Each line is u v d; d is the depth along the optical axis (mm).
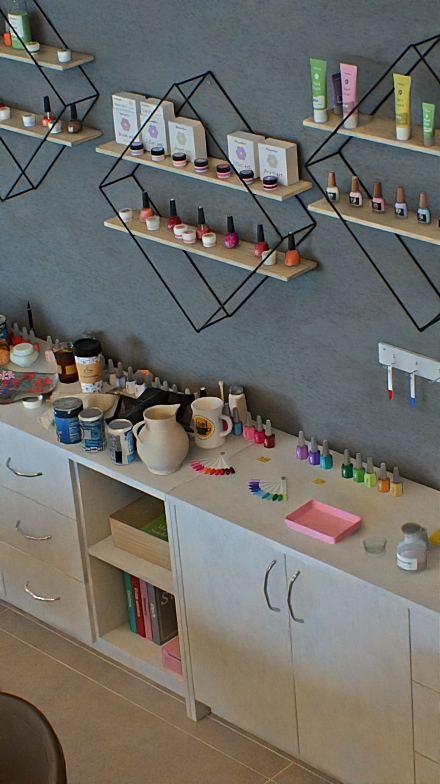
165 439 4778
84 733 5071
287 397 4961
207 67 4690
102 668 5349
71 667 5366
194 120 4771
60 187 5344
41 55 5035
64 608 5363
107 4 4880
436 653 4223
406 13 4142
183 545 4797
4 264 5709
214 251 4782
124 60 4917
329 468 4795
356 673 4470
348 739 4597
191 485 4774
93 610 5288
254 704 4840
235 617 4751
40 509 5248
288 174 4542
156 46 4802
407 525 4300
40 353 5601
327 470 4791
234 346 5042
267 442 4916
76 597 5290
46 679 5320
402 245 4420
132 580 5232
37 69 5208
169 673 5132
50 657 5421
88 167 5210
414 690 4333
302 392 4907
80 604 5289
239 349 5031
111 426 4877
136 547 5098
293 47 4440
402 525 4296
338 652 4490
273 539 4495
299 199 4623
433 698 4293
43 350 5619
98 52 4983
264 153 4564
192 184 4909
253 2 4481
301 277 4736
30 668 5377
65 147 5253
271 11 4448
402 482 4639
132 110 4877
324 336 4758
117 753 4978
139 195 5091
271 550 4529
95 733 5067
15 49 5113
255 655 4751
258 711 4839
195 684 5010
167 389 5175
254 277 4870
